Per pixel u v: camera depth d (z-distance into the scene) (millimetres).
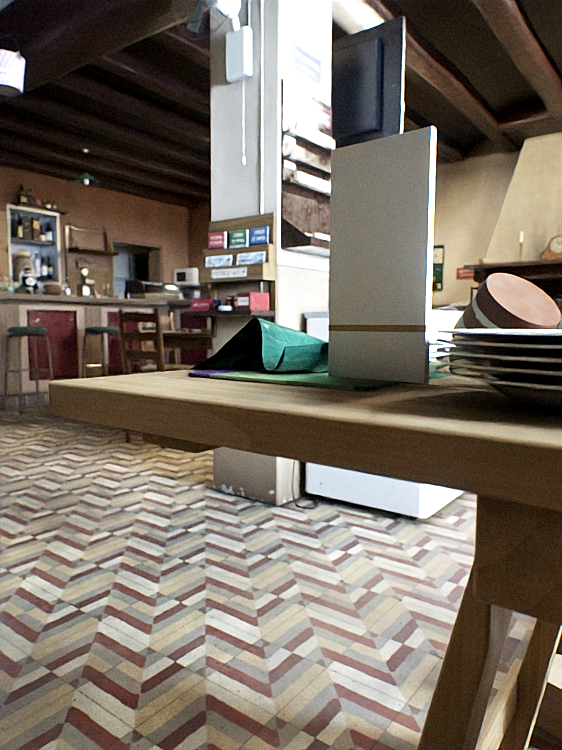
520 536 292
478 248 6593
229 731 1089
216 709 1151
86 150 6247
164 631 1441
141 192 8404
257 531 2138
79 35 3103
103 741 1061
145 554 1920
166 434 414
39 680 1241
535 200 5730
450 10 3798
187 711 1144
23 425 4325
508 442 264
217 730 1091
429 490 2180
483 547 304
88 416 473
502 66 4608
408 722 1115
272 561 1869
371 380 490
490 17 3533
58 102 5198
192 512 2349
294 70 2326
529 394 333
